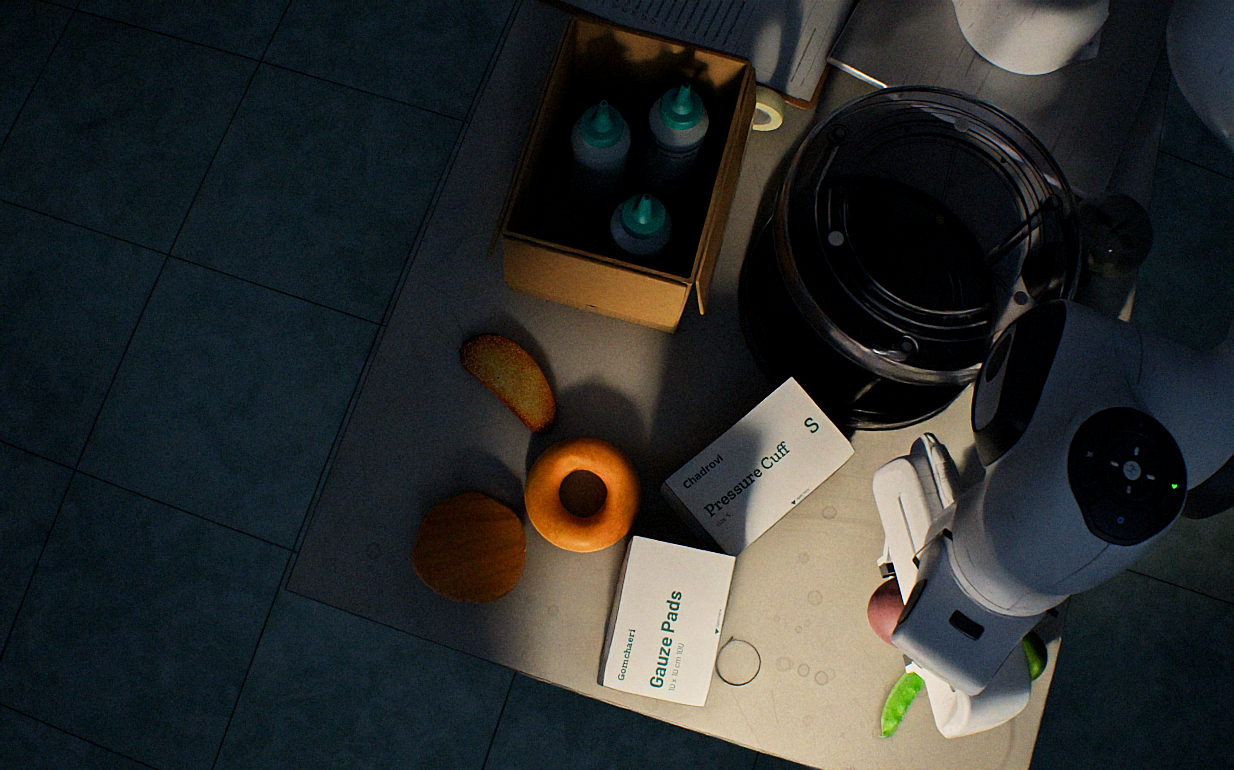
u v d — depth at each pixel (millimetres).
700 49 960
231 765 1648
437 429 1020
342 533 993
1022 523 571
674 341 1051
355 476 1006
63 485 1739
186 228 1854
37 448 1751
